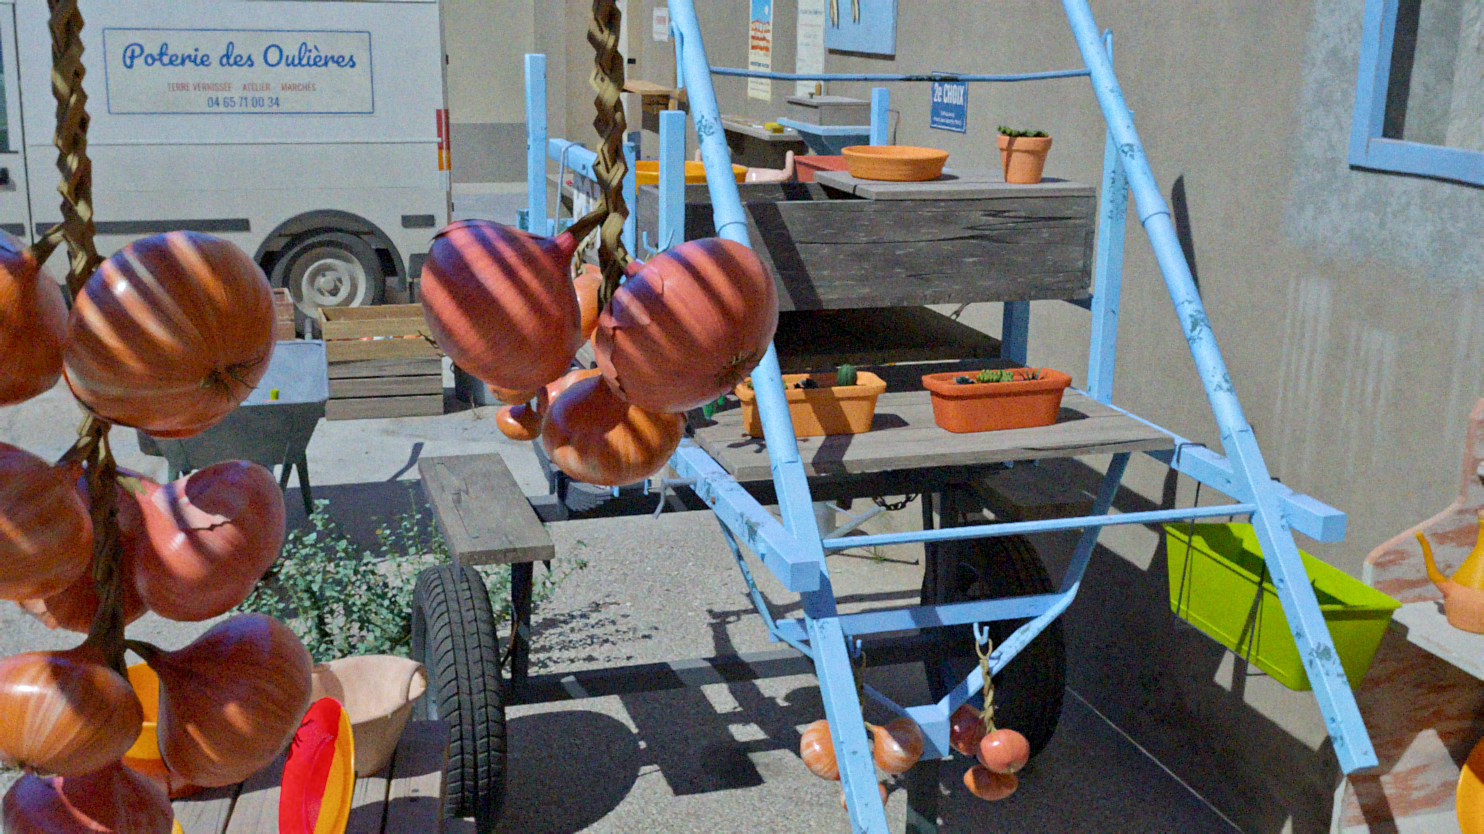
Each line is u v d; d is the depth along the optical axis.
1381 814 2.713
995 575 3.800
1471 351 2.884
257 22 8.071
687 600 4.975
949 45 4.874
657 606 4.922
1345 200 3.186
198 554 0.805
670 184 2.567
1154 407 3.896
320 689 2.916
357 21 8.213
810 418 2.588
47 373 0.828
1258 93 3.434
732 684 4.378
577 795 3.755
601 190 0.888
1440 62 3.169
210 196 8.114
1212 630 2.673
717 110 2.508
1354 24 3.131
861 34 5.490
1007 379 2.650
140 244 0.749
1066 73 2.751
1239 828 3.693
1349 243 3.182
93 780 0.870
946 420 2.639
